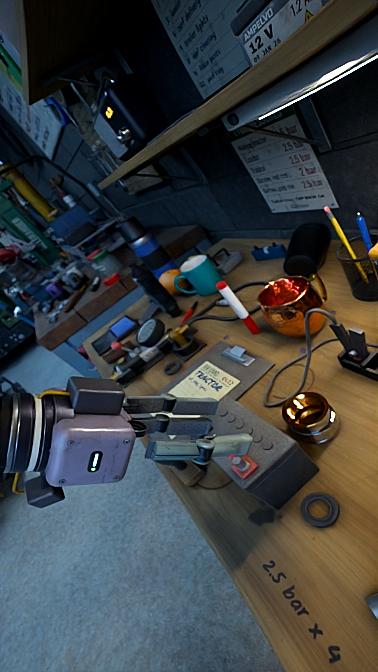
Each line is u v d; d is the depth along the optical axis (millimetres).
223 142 740
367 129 468
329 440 352
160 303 787
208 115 362
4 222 2412
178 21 543
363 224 468
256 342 575
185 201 1136
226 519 342
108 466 206
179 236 1157
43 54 583
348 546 264
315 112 492
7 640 1106
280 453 289
